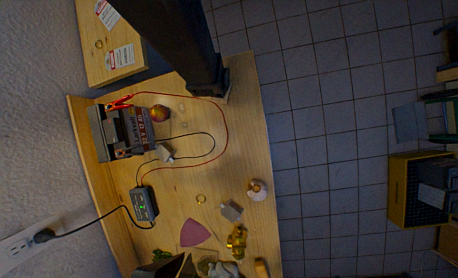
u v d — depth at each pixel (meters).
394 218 1.013
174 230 0.424
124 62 0.378
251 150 0.346
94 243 0.358
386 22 0.903
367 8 0.914
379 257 1.135
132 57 0.371
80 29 0.395
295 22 1.028
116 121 0.265
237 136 0.348
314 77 1.060
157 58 0.909
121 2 0.064
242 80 0.328
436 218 0.901
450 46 0.835
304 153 1.153
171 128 0.378
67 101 0.353
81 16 0.388
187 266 0.135
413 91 0.928
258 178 0.352
